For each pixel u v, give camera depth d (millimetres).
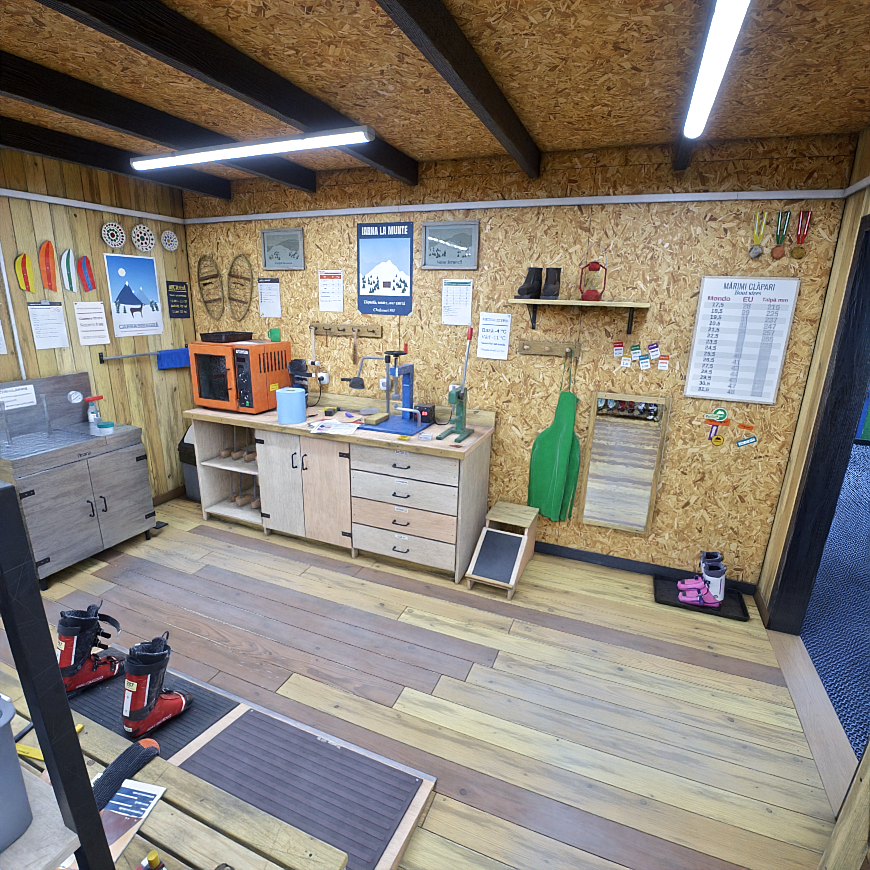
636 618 2759
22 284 2930
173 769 1317
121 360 3611
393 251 3326
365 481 3109
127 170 2936
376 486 3086
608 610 2828
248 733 1909
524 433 3300
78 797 482
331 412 3489
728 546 2977
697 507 2991
